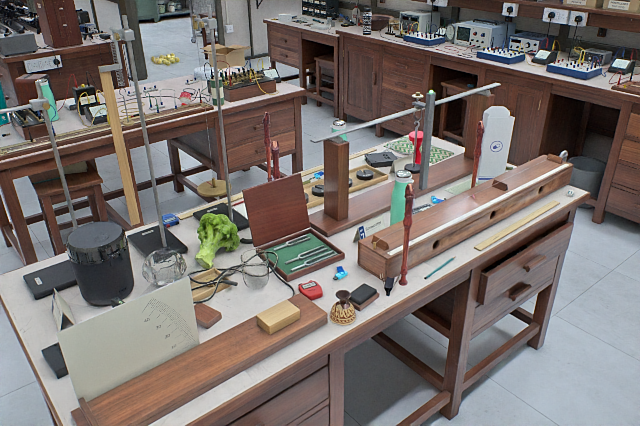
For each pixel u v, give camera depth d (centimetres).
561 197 211.1
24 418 220.6
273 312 142.8
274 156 178.3
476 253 177.7
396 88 450.7
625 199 331.0
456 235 179.5
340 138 179.9
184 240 186.9
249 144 333.6
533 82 354.3
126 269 155.0
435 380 217.7
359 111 495.9
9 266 315.7
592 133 405.5
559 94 343.1
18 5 491.3
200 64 724.3
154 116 294.0
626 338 257.1
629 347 251.9
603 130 389.9
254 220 176.3
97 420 116.9
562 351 250.1
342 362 153.1
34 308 155.8
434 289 165.4
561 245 215.2
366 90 480.9
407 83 439.5
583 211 364.2
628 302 280.4
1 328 268.6
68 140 264.7
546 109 352.5
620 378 235.5
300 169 367.8
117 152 166.6
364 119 495.3
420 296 161.7
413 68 429.6
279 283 164.8
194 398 125.9
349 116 536.1
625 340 255.9
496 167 218.0
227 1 695.4
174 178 390.0
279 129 344.0
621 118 317.7
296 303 150.7
